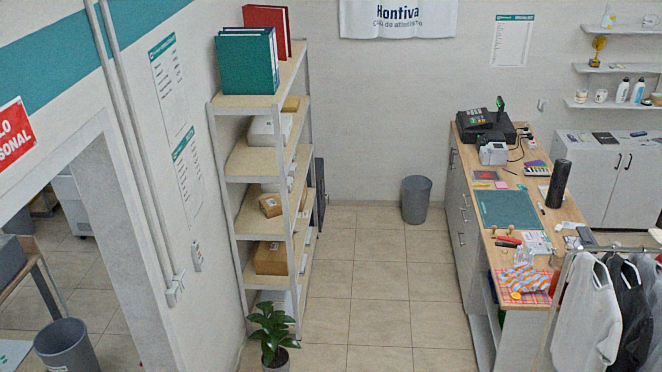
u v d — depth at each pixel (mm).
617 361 2028
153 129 1981
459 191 3910
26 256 2988
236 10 3108
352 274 4073
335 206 4904
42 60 1310
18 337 3359
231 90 2670
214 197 2756
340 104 4326
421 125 4379
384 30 3903
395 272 4080
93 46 1547
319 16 3927
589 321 2044
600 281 2035
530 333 2588
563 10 3766
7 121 1187
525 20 3822
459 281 3827
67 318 3069
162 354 2210
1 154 1170
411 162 4592
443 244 4367
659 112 4150
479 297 3444
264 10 3015
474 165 3649
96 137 1614
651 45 3857
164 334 2133
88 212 1791
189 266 2400
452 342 3462
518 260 2678
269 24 3052
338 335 3541
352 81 4203
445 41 3961
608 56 3929
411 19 3838
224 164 2928
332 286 3961
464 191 3693
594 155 4010
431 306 3753
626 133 4197
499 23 3849
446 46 3983
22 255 2884
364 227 4604
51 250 4431
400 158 4577
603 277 2007
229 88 2665
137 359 3405
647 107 3920
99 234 1845
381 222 4663
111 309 3807
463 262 3674
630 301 1937
